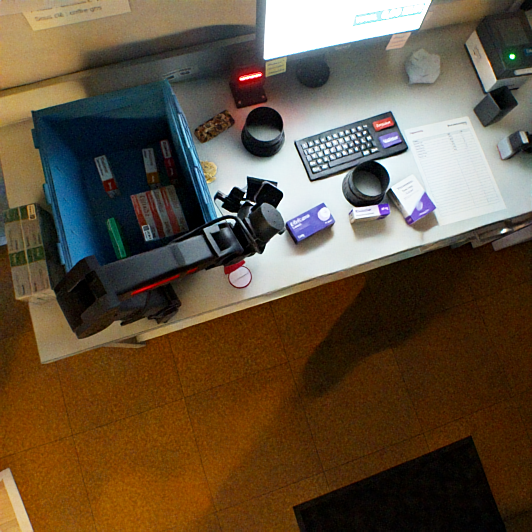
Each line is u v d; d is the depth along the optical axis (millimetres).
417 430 1873
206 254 684
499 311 2030
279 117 1061
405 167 1124
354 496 1784
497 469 1866
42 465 1705
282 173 1088
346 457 1821
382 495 1795
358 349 1928
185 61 1049
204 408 1812
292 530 1739
